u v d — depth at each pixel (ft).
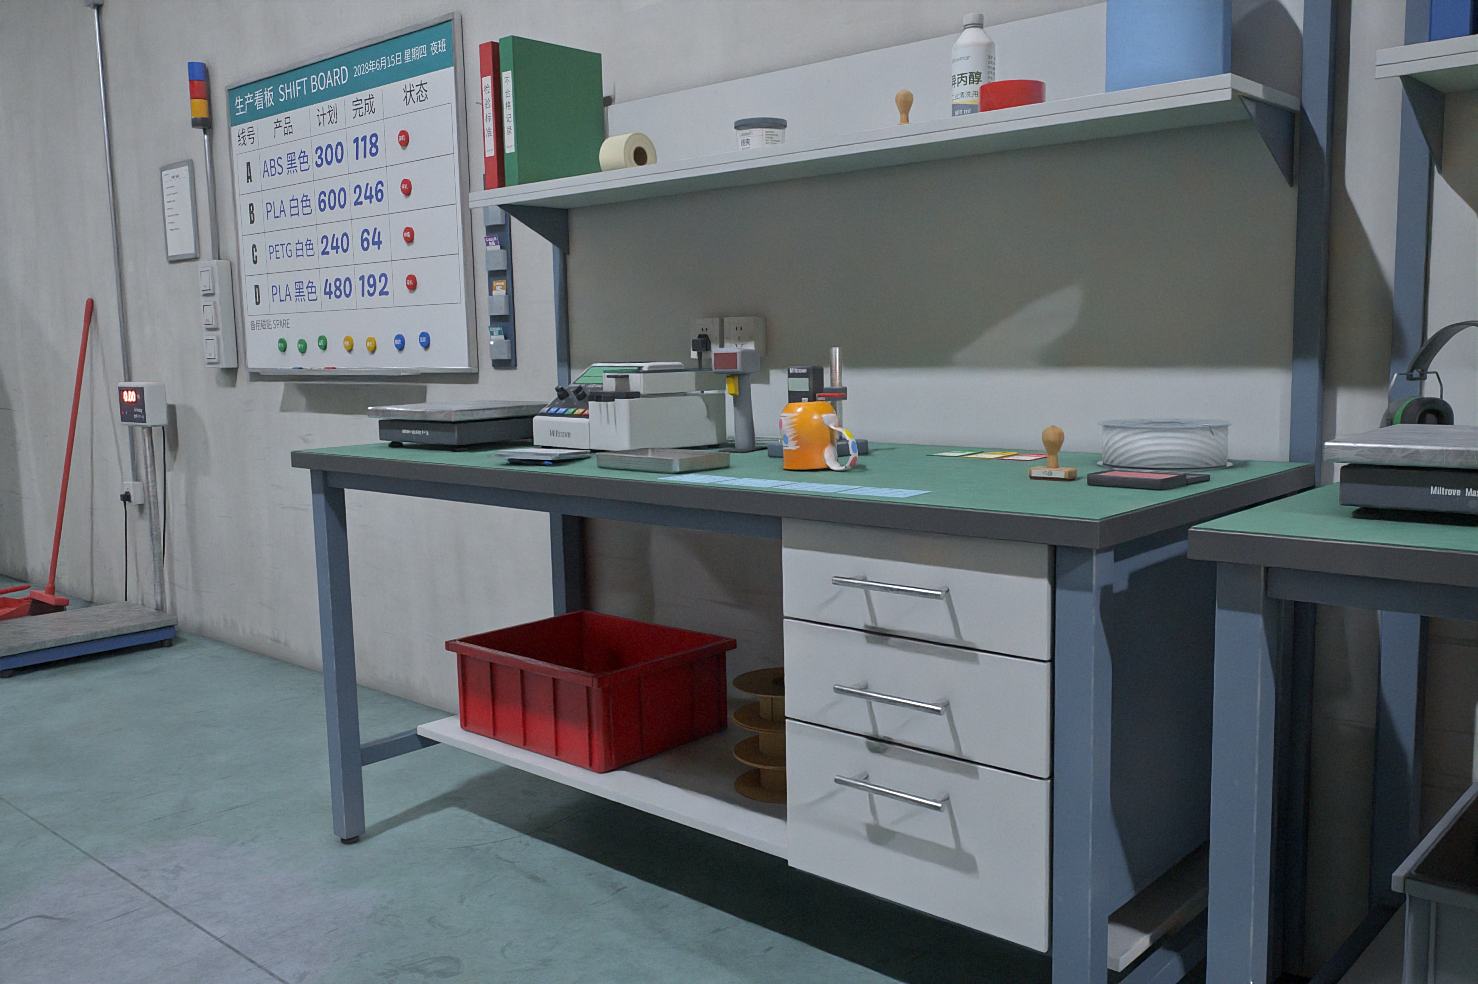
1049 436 5.826
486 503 7.352
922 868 5.440
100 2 15.398
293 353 13.134
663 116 9.180
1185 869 6.463
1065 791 4.948
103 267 16.265
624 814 9.324
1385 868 6.147
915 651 5.341
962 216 7.600
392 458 7.784
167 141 14.678
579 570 10.394
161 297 15.223
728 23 8.774
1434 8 5.028
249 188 13.382
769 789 7.703
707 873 8.261
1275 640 4.475
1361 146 6.155
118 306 15.911
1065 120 6.113
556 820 9.236
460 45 10.756
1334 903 6.632
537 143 9.072
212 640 15.219
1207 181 6.596
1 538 20.000
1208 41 5.998
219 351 13.999
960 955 7.096
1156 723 5.720
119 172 15.638
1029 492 5.437
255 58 13.135
